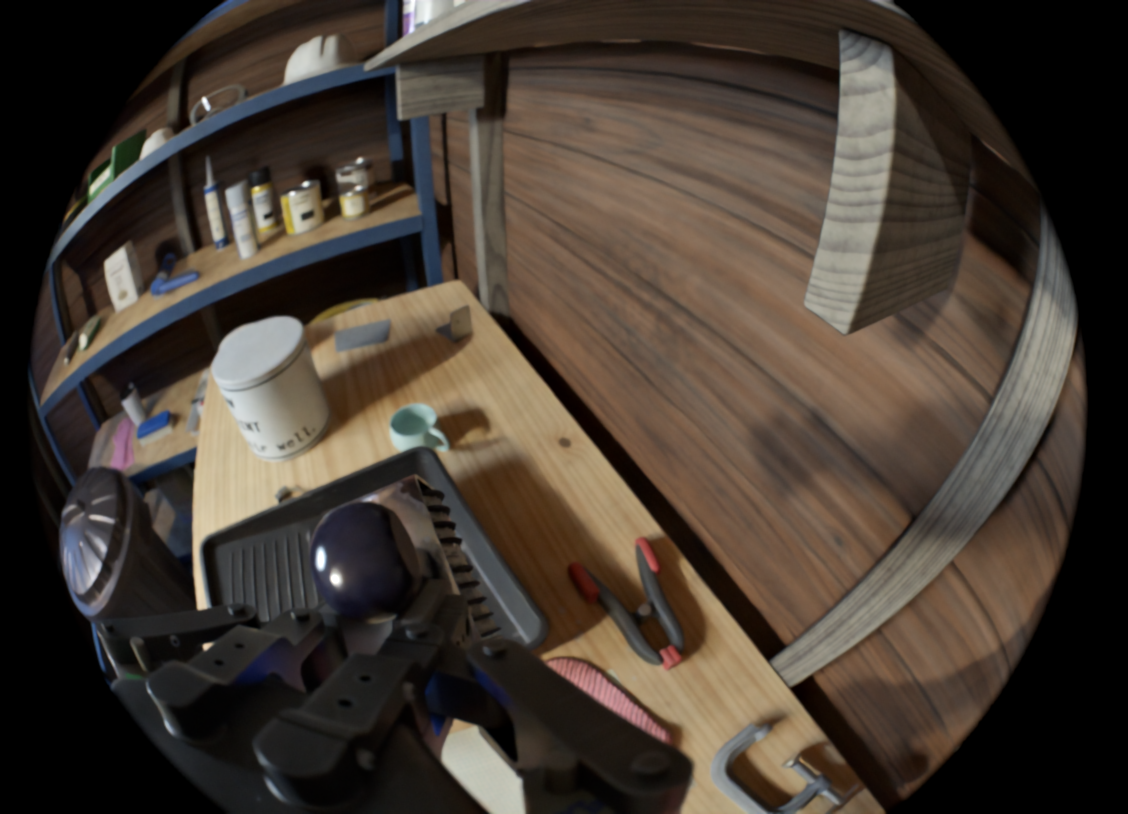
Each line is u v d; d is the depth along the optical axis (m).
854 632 0.280
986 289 0.160
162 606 0.727
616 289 0.550
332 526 0.105
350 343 0.804
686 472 0.539
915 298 0.136
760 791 0.275
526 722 0.063
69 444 0.961
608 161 0.478
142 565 0.686
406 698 0.063
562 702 0.066
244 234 0.863
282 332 0.569
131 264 0.773
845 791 0.235
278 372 0.522
